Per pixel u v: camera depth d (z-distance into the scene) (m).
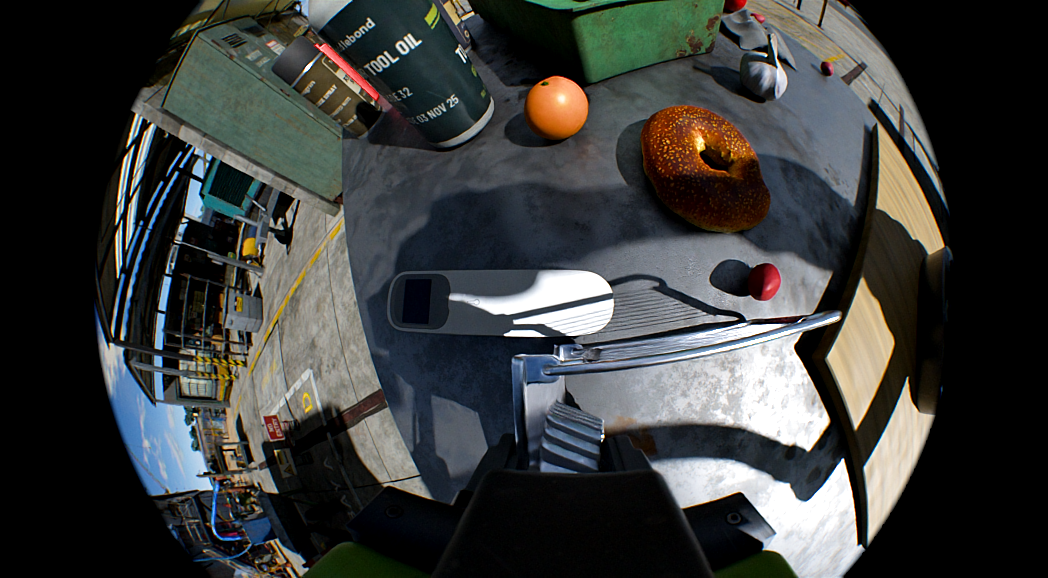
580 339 0.152
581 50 0.150
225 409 3.329
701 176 0.120
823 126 0.100
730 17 0.132
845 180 0.090
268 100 0.718
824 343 0.084
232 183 1.377
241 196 1.571
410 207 0.225
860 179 0.078
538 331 0.133
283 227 2.363
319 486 1.328
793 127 0.117
